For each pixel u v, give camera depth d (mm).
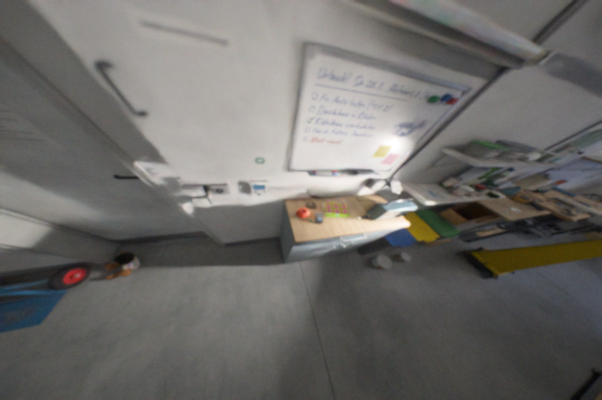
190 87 258
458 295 1371
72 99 317
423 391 885
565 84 548
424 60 387
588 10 365
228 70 249
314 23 292
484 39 329
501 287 1503
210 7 193
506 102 566
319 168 669
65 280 946
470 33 315
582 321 1360
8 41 242
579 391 990
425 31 317
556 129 799
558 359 1109
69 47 259
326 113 450
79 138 508
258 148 396
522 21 357
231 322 991
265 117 329
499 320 1257
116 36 197
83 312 922
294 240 670
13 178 581
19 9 221
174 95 263
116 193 753
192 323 959
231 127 333
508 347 1119
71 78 291
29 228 772
